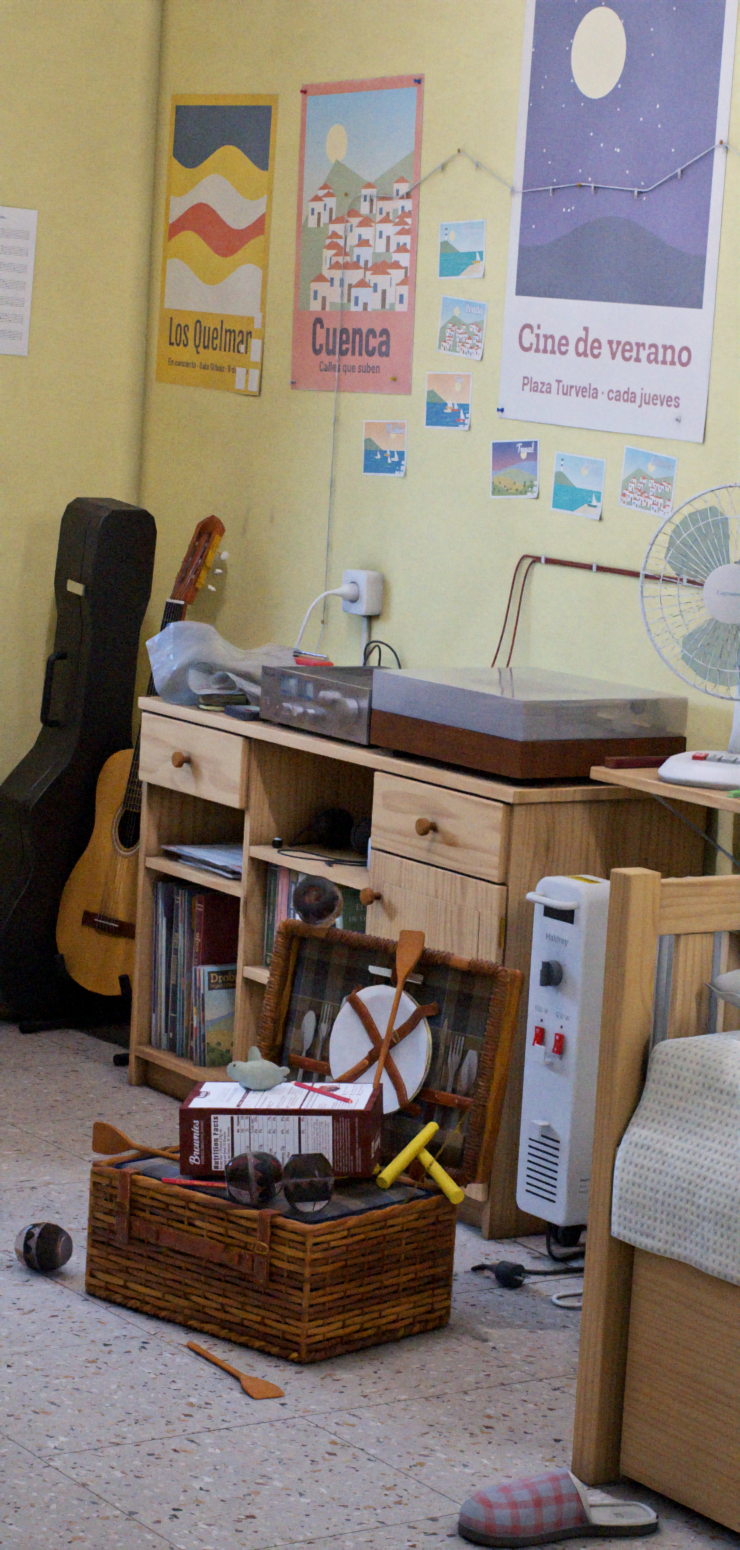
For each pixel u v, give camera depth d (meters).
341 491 6.647
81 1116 6.282
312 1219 4.903
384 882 5.792
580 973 5.335
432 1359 4.944
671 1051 4.345
